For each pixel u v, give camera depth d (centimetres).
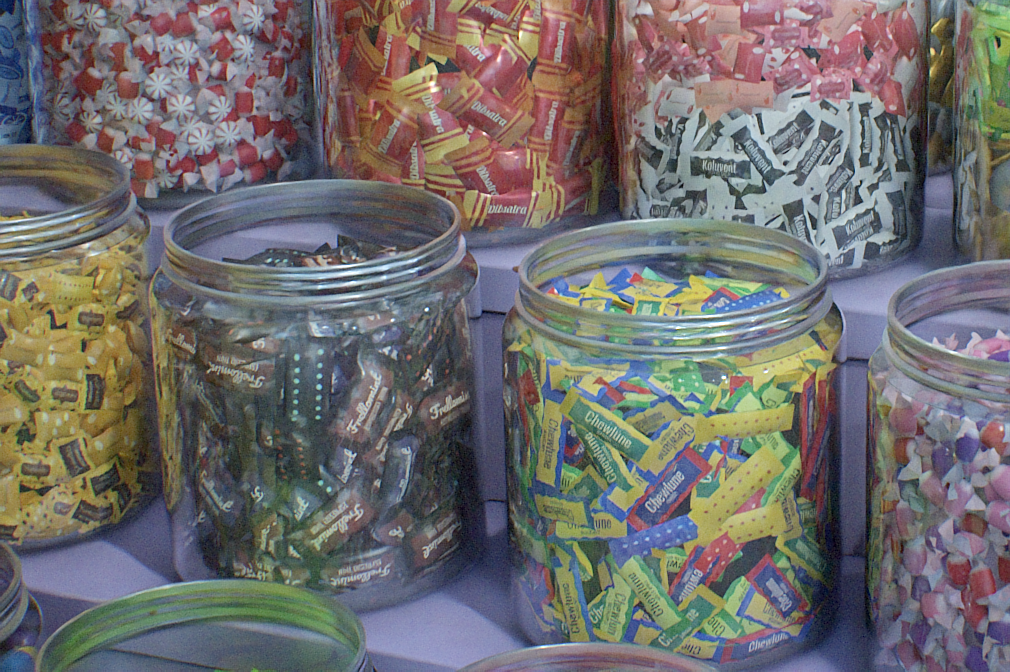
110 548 193.7
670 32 186.6
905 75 190.0
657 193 195.3
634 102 192.1
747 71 184.6
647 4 189.6
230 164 208.5
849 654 177.0
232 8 205.8
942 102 214.1
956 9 213.2
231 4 205.7
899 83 190.0
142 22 203.2
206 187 210.0
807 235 188.2
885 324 184.9
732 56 185.7
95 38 205.4
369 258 188.8
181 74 205.2
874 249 191.6
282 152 211.1
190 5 203.9
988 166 182.3
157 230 205.2
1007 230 182.3
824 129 186.4
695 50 185.6
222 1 205.5
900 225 192.8
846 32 184.7
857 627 180.8
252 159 209.1
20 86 218.5
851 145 188.1
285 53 209.8
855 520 190.4
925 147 214.3
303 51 214.0
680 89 188.1
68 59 206.5
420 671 177.2
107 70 205.7
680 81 189.4
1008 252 182.8
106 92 206.0
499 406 198.7
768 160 186.4
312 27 228.3
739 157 187.6
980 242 184.7
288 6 210.6
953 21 212.6
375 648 178.4
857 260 191.0
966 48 215.6
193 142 206.2
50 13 207.7
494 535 195.4
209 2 204.1
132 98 204.6
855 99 186.6
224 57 205.3
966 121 188.9
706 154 188.1
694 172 188.8
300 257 190.0
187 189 210.8
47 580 188.7
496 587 187.1
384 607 184.2
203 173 207.2
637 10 189.5
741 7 183.5
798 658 176.5
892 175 191.7
